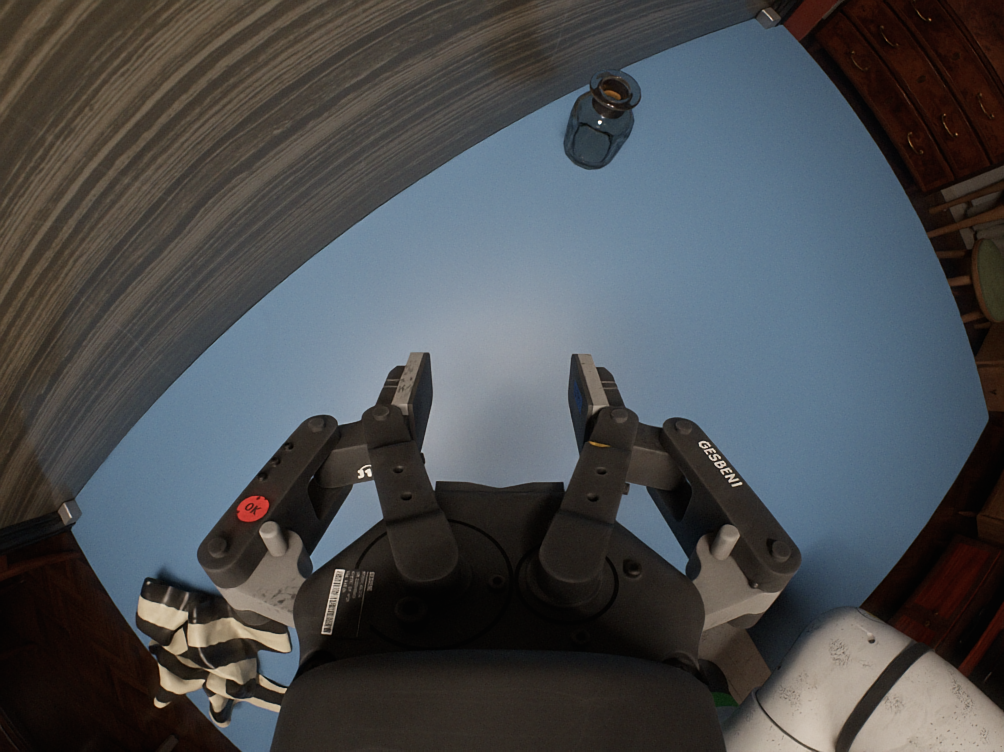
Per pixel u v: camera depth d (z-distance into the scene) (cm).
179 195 23.4
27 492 31.7
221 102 19.4
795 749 23.6
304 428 11.8
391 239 46.8
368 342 46.7
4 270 14.1
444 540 7.9
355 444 12.1
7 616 111.6
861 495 49.5
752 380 48.6
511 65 35.4
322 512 11.6
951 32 58.6
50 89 9.5
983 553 96.4
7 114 8.2
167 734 116.9
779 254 48.7
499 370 47.3
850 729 20.4
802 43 127.9
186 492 45.7
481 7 25.4
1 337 16.9
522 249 47.4
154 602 40.1
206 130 20.5
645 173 48.0
